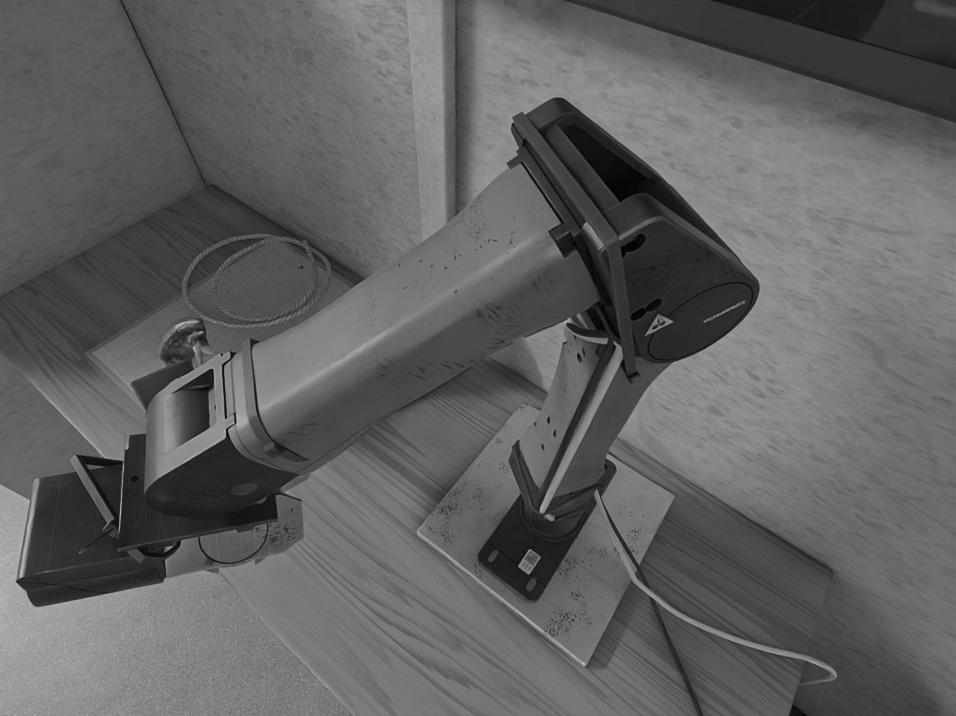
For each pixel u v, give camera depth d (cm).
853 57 22.6
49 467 98.1
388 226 66.1
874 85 22.8
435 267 21.4
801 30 23.1
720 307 23.5
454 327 20.8
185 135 86.3
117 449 60.8
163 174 87.2
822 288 36.7
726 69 31.6
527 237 19.4
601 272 19.7
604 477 58.6
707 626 51.3
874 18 21.4
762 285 39.4
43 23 65.4
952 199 28.9
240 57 62.2
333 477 59.8
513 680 48.4
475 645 50.0
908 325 34.7
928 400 37.2
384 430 63.7
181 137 86.5
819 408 43.4
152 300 75.0
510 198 20.6
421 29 41.4
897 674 60.8
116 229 85.6
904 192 30.1
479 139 47.4
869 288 34.7
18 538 104.0
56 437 96.1
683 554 56.0
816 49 23.2
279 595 52.0
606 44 35.0
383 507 57.9
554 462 33.4
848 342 38.1
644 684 48.6
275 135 68.8
